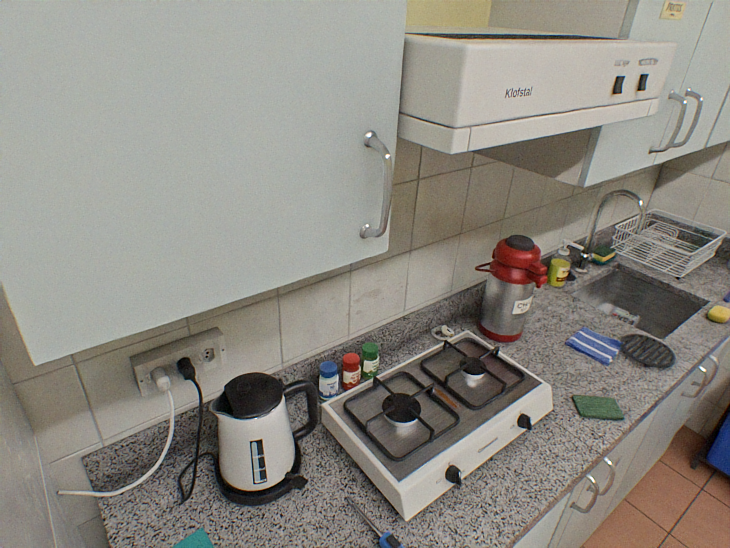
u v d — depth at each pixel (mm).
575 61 624
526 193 1486
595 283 1837
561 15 932
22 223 390
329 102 522
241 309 983
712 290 1740
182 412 1003
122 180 424
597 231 1944
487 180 1327
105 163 410
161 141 430
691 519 1900
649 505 1946
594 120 721
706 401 2225
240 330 1005
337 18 486
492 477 997
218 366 1010
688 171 2022
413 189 1153
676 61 1009
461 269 1441
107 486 936
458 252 1392
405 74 572
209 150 462
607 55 666
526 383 1144
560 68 610
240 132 473
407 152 1086
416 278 1317
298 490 949
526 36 716
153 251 470
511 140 611
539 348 1389
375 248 672
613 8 855
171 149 439
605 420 1153
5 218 381
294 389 918
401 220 1174
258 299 1000
